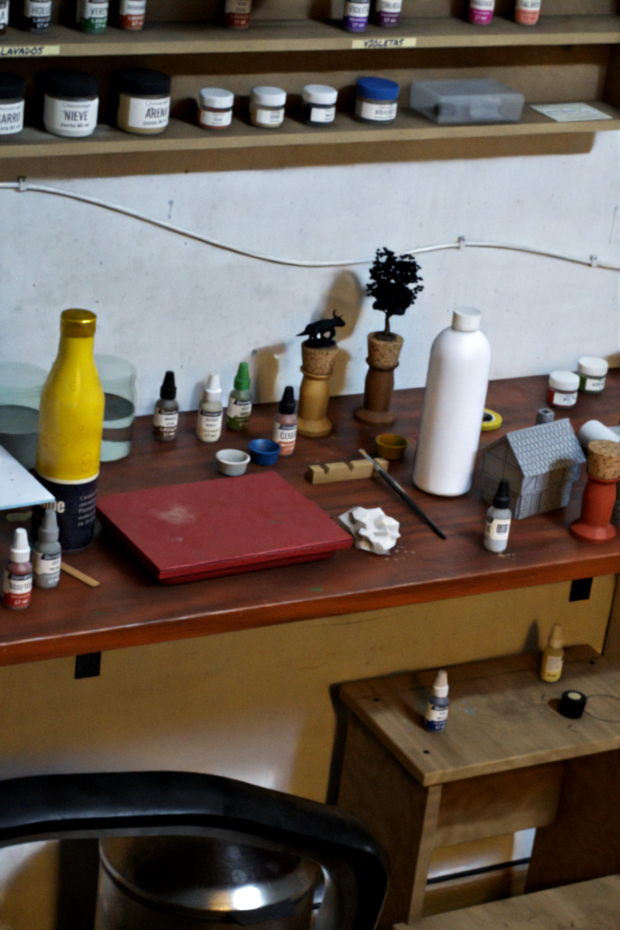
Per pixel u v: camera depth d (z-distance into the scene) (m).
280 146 2.459
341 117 2.440
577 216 2.686
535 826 2.958
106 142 2.271
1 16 2.178
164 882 2.476
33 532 2.203
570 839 2.945
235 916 2.457
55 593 2.133
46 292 2.404
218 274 2.492
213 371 2.543
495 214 2.630
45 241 2.378
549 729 2.718
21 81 2.230
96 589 2.149
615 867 2.861
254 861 2.510
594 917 2.763
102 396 2.152
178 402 2.539
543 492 2.396
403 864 2.698
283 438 2.454
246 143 2.345
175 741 2.745
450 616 2.863
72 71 2.284
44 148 2.242
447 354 2.349
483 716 2.728
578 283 2.730
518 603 2.907
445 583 2.251
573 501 2.443
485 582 2.275
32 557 2.192
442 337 2.359
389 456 2.484
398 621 2.827
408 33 2.393
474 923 2.725
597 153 2.660
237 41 2.291
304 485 2.405
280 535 2.232
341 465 2.422
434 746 2.654
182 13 2.333
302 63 2.422
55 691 2.631
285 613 2.174
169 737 2.738
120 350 2.476
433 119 2.472
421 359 2.670
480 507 2.404
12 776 2.654
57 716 2.647
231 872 2.491
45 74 2.292
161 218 2.430
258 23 2.361
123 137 2.290
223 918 2.470
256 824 2.145
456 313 2.350
